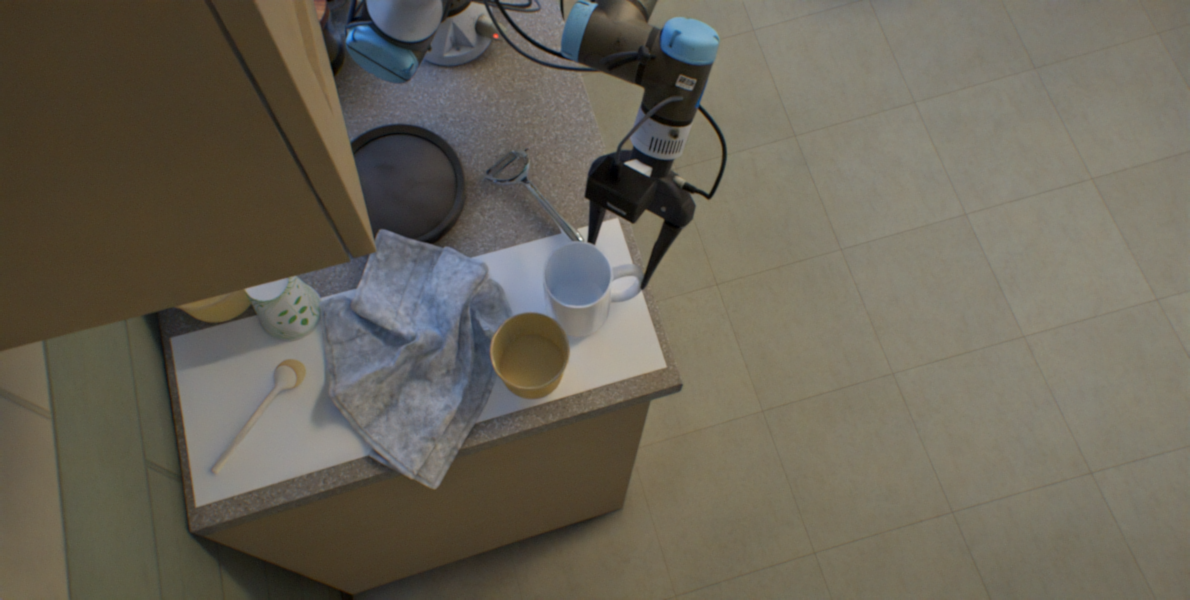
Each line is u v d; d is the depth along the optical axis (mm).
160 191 581
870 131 2449
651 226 2357
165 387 1266
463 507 1598
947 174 2411
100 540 977
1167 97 2485
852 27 2549
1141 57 2522
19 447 872
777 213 2372
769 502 2140
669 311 2284
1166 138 2447
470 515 1679
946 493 2153
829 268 2326
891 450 2182
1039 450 2188
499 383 1279
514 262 1336
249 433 1254
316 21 773
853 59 2518
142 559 1062
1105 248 2350
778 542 2112
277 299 1202
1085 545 2123
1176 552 2123
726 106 2470
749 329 2272
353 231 693
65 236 597
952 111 2470
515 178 1349
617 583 2079
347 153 714
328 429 1256
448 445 1245
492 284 1305
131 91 498
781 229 2358
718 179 1139
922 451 2183
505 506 1702
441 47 1407
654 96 1090
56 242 600
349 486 1250
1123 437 2201
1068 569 2106
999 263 2335
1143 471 2177
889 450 2182
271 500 1227
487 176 1369
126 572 1016
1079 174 2414
